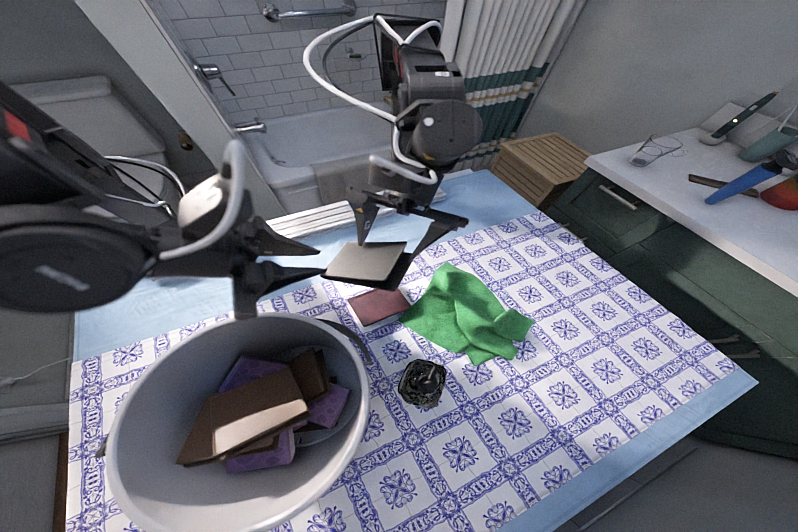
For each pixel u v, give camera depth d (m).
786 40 0.744
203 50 1.266
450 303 0.617
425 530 0.415
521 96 1.359
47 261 0.138
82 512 0.412
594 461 0.472
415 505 0.431
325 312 0.616
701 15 0.847
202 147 1.002
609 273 0.701
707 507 0.767
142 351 0.554
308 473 0.334
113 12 0.640
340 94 0.306
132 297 0.623
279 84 1.517
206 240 0.192
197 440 0.323
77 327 0.579
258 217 0.283
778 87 0.791
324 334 0.410
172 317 0.599
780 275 0.600
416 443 0.479
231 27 1.232
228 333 0.384
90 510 0.415
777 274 0.603
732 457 0.897
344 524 0.416
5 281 0.132
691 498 0.815
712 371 0.568
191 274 0.232
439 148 0.258
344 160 1.415
